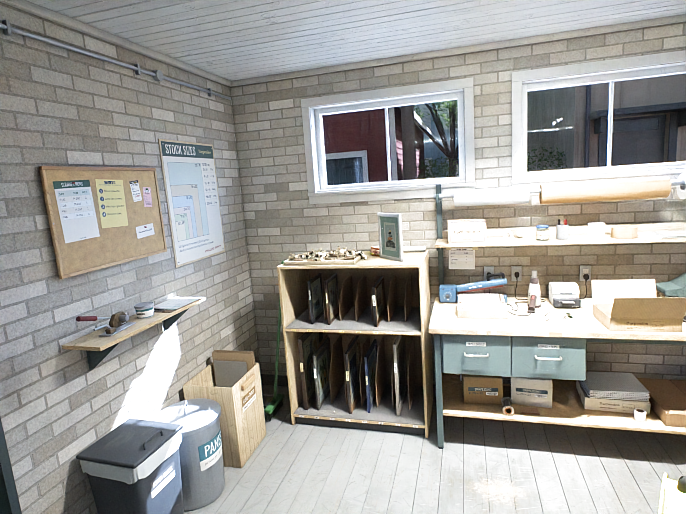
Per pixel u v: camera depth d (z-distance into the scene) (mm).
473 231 3029
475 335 2731
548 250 3209
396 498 2526
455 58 3140
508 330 2647
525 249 3251
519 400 2951
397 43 2910
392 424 3138
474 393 2994
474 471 2707
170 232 2869
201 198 3199
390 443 3053
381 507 2464
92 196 2245
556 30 2869
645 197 2795
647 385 2930
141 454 2074
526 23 2696
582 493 2464
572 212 3119
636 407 2746
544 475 2629
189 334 3043
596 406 2823
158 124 2777
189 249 3048
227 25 2381
